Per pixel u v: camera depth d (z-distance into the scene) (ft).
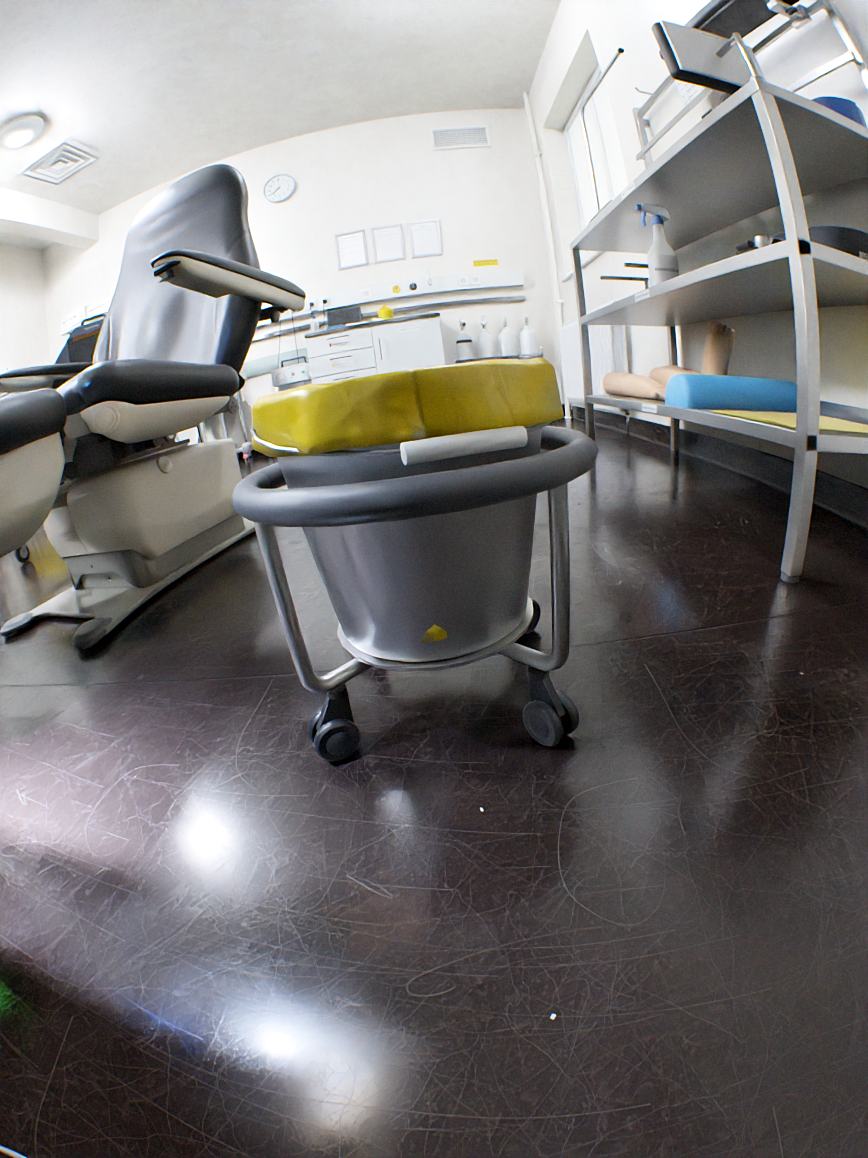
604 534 3.205
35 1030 0.484
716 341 3.633
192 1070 0.545
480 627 1.386
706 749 1.318
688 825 1.081
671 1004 0.654
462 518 1.182
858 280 1.559
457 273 10.791
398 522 1.158
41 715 1.822
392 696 1.813
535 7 3.832
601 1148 0.389
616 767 1.331
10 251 7.585
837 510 3.100
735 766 1.225
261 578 3.207
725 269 2.102
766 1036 0.503
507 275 10.650
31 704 1.918
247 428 12.536
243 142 8.135
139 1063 0.521
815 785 1.065
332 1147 0.427
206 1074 0.544
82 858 1.074
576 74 5.164
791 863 0.873
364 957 0.867
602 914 0.903
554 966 0.804
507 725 1.584
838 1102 0.266
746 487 4.091
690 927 0.813
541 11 3.953
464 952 0.866
